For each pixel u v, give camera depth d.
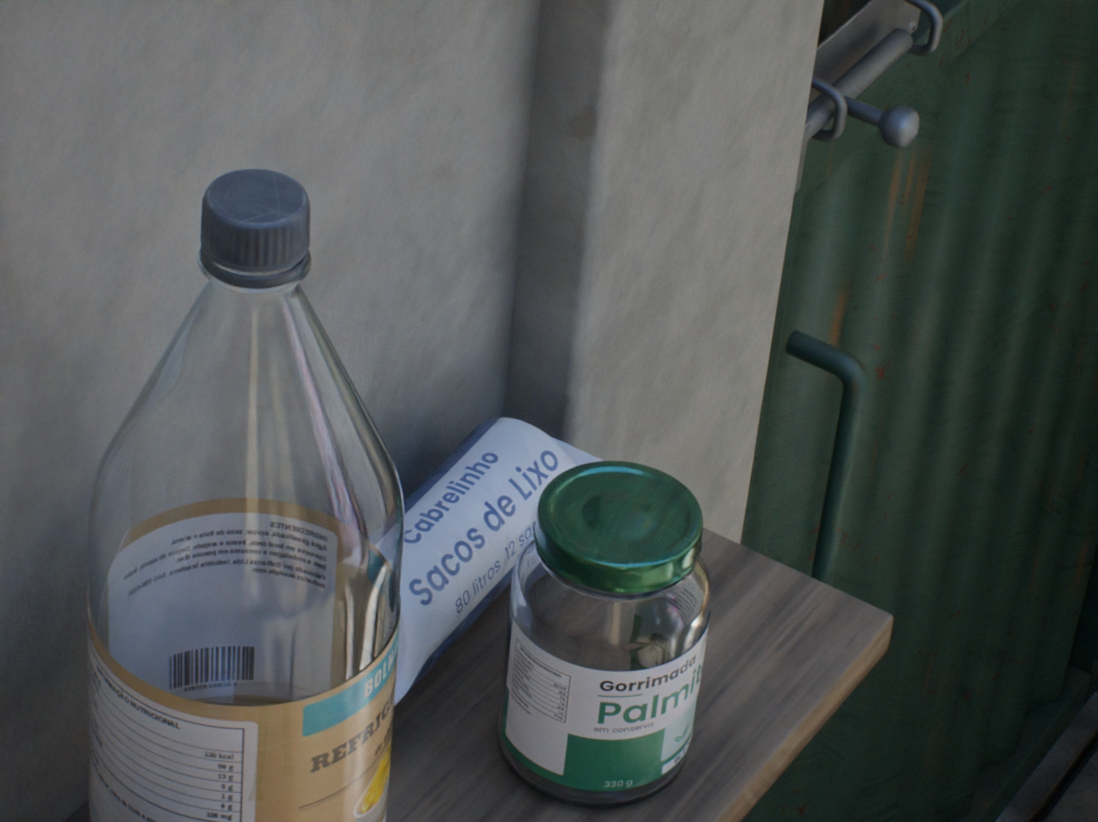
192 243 1.131
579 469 1.213
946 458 2.190
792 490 1.925
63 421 1.103
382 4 1.181
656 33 1.316
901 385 2.050
